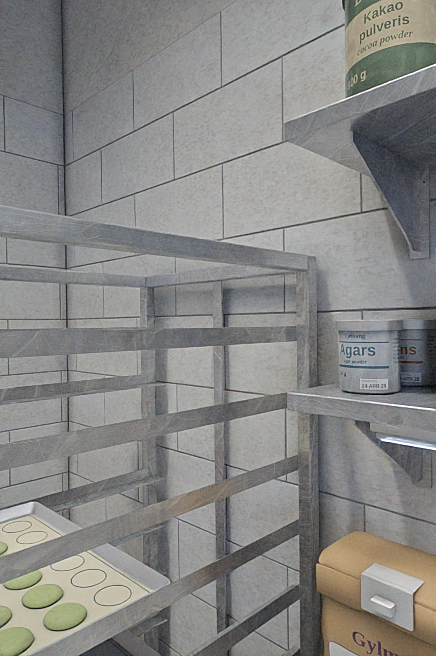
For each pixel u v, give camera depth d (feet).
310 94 2.618
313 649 2.509
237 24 2.992
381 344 1.747
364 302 2.407
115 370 4.027
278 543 2.427
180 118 3.389
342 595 1.921
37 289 4.409
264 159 2.852
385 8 1.726
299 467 2.543
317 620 2.536
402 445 2.054
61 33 4.600
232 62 3.026
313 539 2.513
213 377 3.189
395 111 1.611
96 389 3.198
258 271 2.725
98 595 1.961
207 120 3.195
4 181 4.203
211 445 3.211
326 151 1.977
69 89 4.539
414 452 2.141
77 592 1.985
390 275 2.309
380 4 1.735
